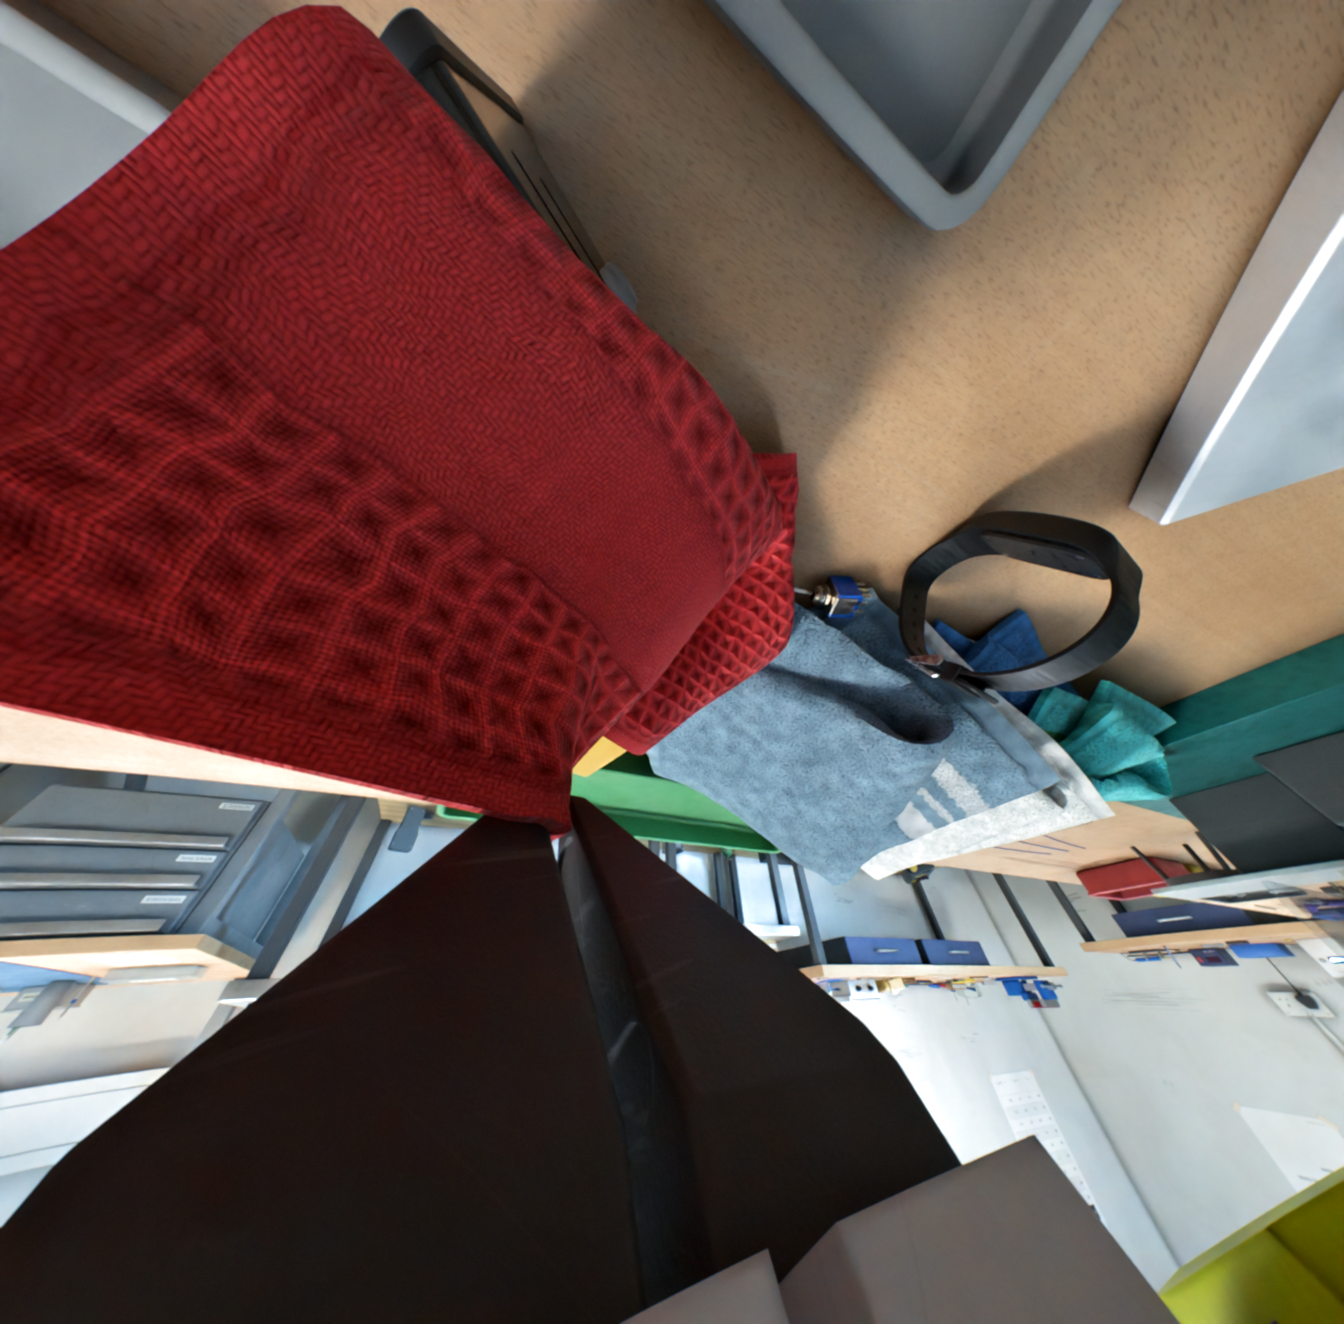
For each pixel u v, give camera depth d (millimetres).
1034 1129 2374
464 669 57
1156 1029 2479
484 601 62
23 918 942
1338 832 297
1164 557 193
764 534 99
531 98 91
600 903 50
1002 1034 2669
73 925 944
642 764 294
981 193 92
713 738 242
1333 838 297
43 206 100
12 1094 1169
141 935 968
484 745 56
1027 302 121
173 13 85
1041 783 194
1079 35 80
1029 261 115
